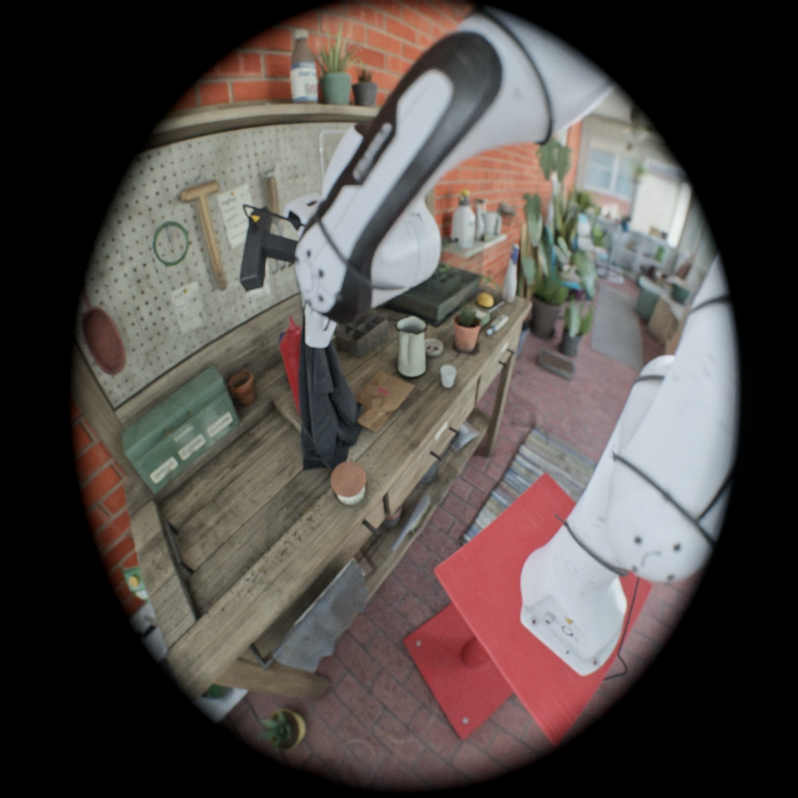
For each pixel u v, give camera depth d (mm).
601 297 3625
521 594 426
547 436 1806
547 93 124
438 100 134
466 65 117
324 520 514
